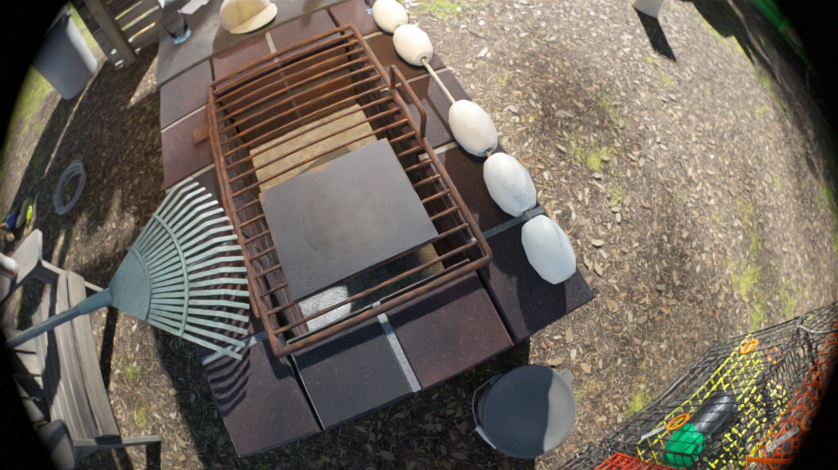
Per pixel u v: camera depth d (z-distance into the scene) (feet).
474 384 3.768
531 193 2.396
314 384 2.221
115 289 1.991
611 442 3.450
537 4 5.851
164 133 2.891
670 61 5.526
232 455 3.425
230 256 2.497
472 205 2.639
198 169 2.747
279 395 2.195
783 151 4.991
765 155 4.906
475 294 2.423
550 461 3.458
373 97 3.296
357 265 2.393
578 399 3.686
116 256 4.195
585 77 5.206
